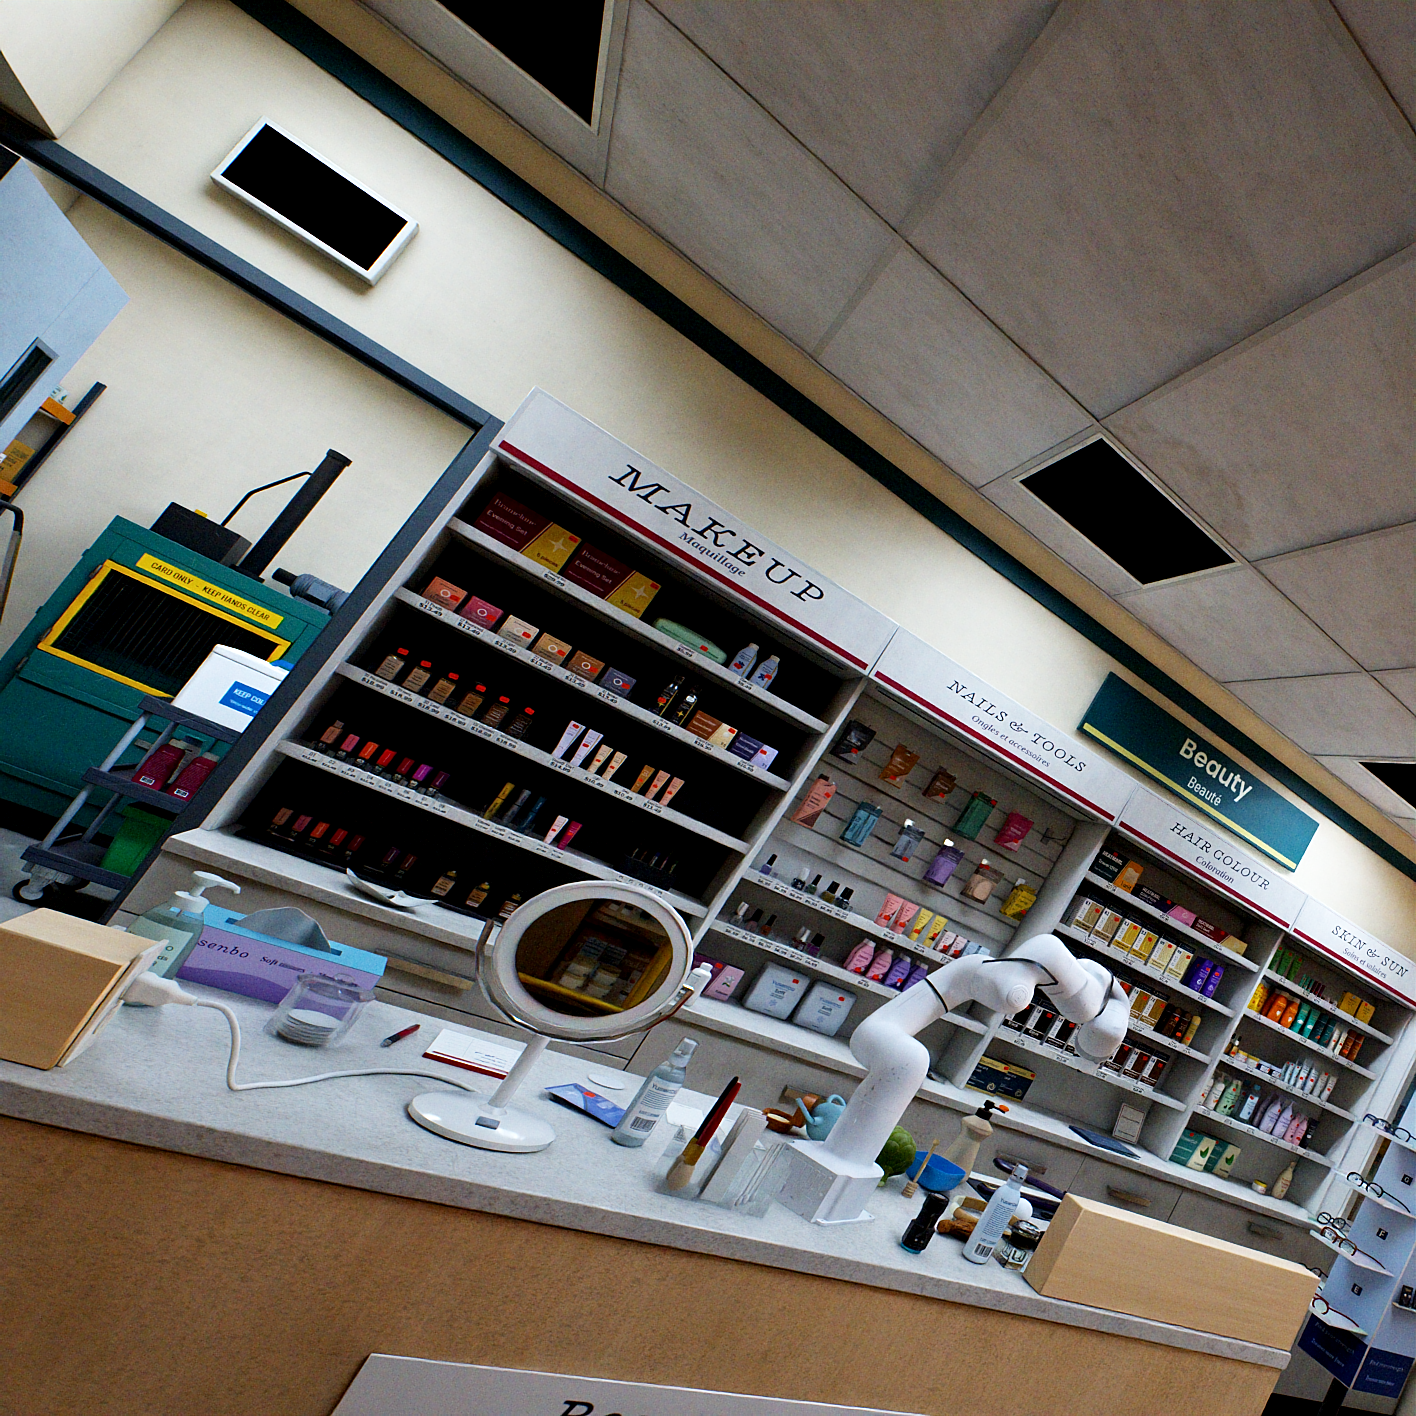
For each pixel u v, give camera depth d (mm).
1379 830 4594
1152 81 1564
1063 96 1664
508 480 2521
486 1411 1049
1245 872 3772
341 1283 965
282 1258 937
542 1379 1074
